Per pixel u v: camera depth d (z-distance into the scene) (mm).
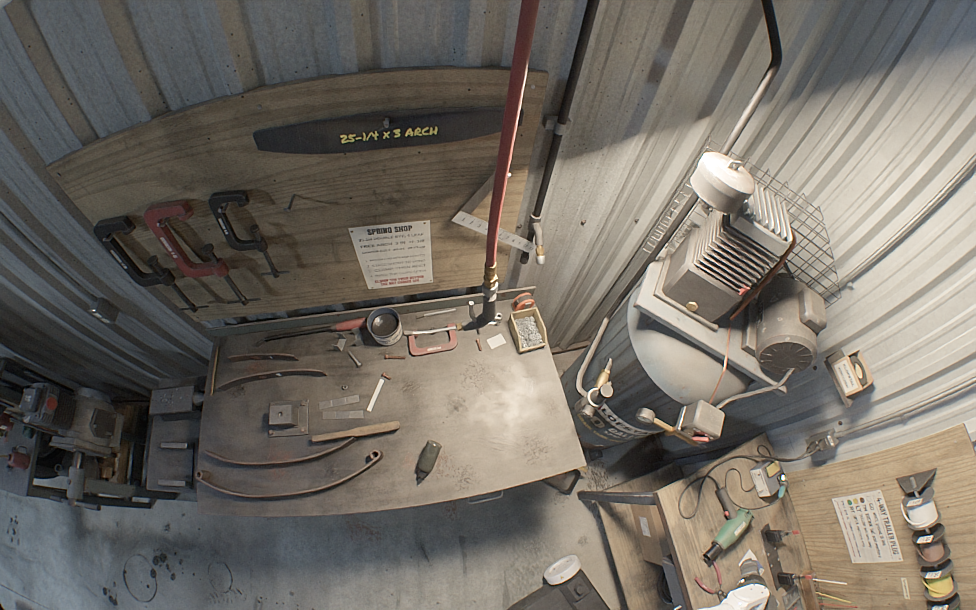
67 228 421
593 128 729
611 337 1029
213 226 589
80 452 563
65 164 289
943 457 322
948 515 256
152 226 480
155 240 544
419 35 467
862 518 515
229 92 408
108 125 332
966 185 295
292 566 1110
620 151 799
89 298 580
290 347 1006
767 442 955
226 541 1078
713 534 757
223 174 502
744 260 588
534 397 1036
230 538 1096
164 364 1068
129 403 1312
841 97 582
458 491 834
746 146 829
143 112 345
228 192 521
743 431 1134
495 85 534
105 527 806
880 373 576
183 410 827
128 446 1076
